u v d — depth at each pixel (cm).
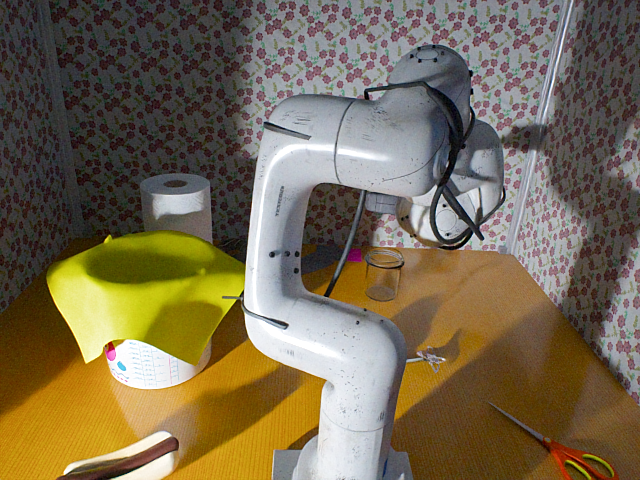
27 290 104.3
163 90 114.4
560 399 83.2
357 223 52.6
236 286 78.3
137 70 112.4
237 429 73.6
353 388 47.5
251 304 50.2
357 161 42.5
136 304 68.4
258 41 110.4
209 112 116.8
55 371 82.6
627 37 89.2
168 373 79.0
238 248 123.4
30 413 74.1
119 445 69.8
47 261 113.9
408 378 85.9
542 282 117.0
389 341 47.0
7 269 98.0
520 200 126.4
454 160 43.6
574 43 106.8
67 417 73.8
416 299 109.7
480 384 85.5
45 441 69.6
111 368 80.9
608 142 93.7
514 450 72.8
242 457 69.1
